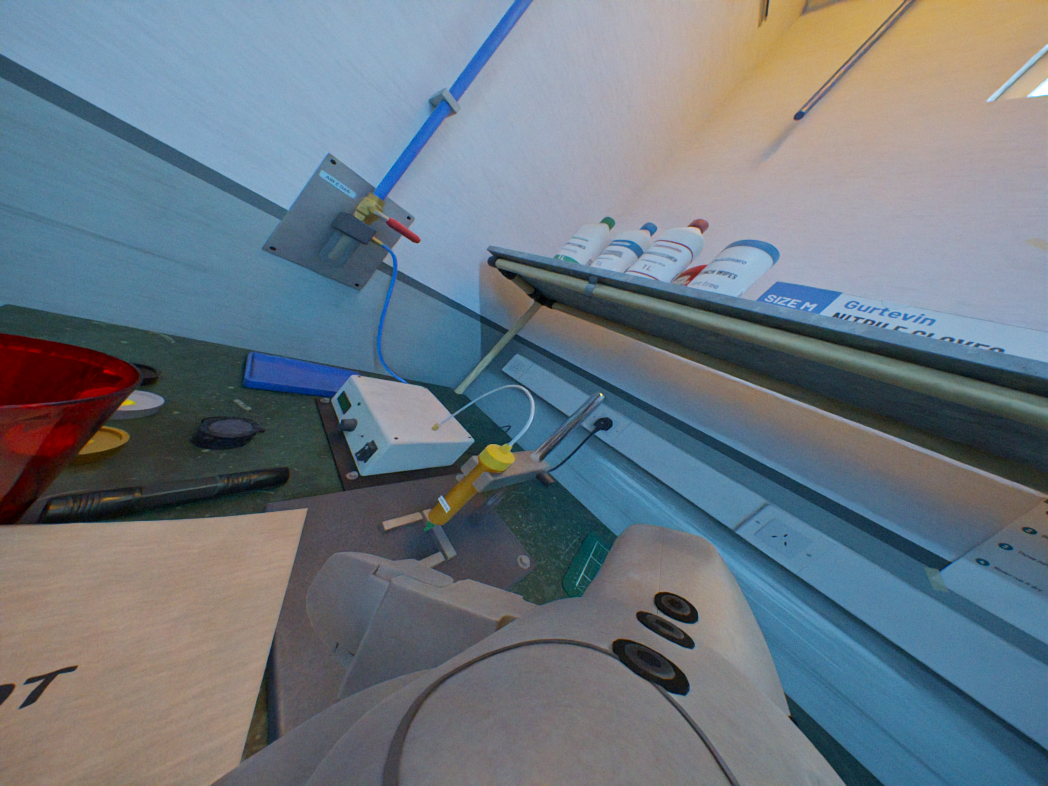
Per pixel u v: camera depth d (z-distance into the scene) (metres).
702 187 0.724
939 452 0.340
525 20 0.434
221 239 0.399
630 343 0.677
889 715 0.329
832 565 0.371
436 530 0.297
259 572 0.192
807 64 0.688
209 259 0.405
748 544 0.444
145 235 0.358
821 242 0.538
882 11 0.634
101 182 0.316
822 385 0.388
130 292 0.382
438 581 0.079
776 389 0.442
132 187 0.329
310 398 0.436
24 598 0.140
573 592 0.329
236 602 0.174
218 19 0.294
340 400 0.425
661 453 0.527
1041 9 0.484
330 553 0.228
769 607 0.409
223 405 0.333
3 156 0.276
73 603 0.146
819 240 0.540
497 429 0.726
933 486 0.370
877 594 0.344
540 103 0.523
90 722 0.120
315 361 0.596
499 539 0.340
